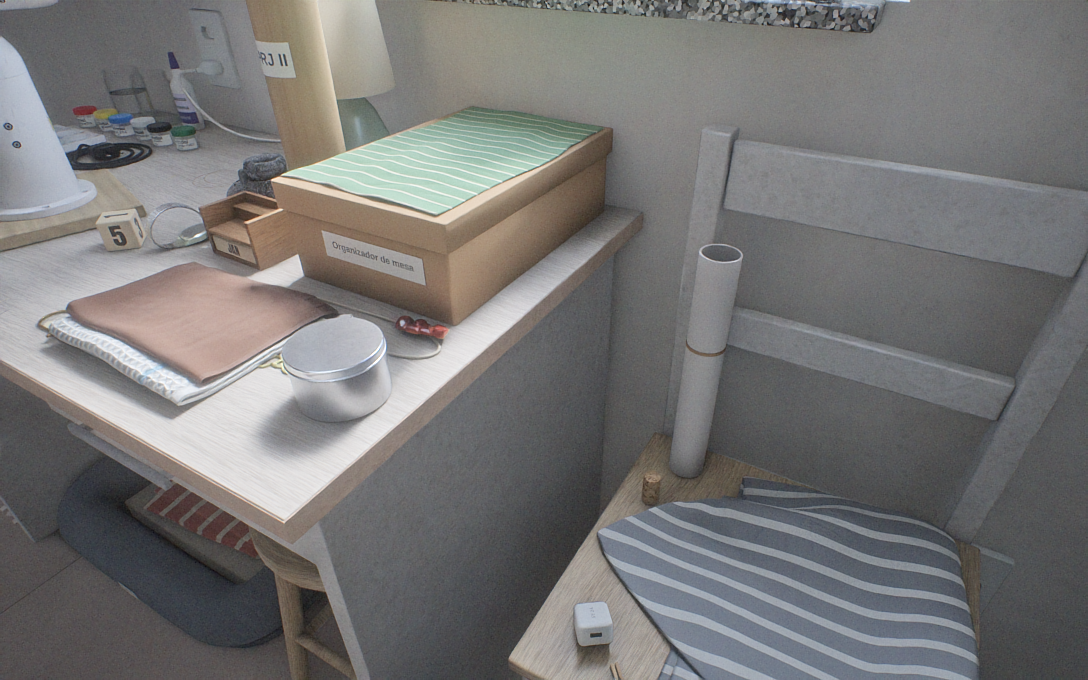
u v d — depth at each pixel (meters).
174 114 1.240
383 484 0.551
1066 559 0.801
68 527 1.207
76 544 1.198
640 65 0.754
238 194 0.735
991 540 0.840
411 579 0.641
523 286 0.672
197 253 0.736
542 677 0.619
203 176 0.950
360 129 0.841
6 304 0.640
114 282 0.678
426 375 0.543
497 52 0.840
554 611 0.676
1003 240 0.584
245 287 0.629
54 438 1.256
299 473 0.448
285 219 0.706
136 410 0.504
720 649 0.624
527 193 0.643
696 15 0.641
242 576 1.149
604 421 1.096
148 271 0.699
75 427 0.605
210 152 1.044
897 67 0.628
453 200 0.578
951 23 0.590
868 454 0.868
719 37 0.695
